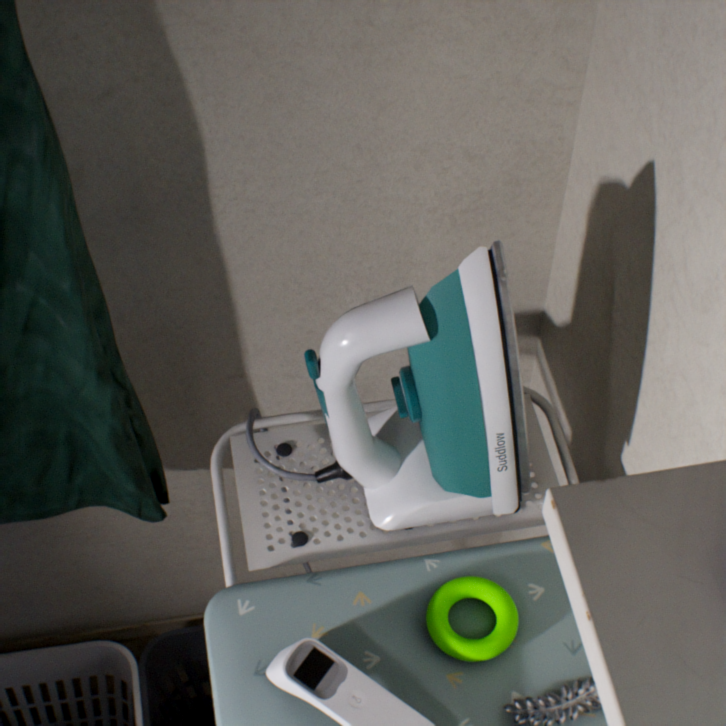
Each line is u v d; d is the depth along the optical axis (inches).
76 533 56.48
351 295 46.90
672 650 21.24
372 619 36.76
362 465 38.85
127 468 45.85
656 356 37.53
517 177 43.51
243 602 37.11
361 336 34.07
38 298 39.80
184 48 36.74
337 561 62.73
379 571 37.79
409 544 39.37
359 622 36.69
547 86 40.43
